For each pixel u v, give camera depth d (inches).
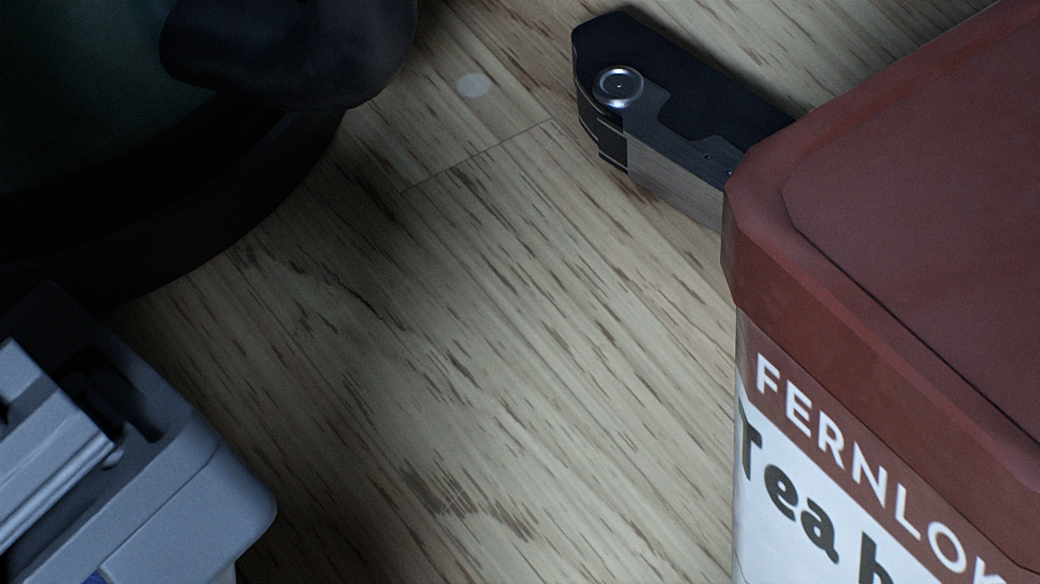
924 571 19.52
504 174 26.20
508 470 24.00
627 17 26.63
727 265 19.68
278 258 25.65
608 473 23.93
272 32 23.53
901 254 18.89
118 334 25.15
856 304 18.54
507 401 24.48
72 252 24.61
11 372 13.31
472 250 25.61
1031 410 18.00
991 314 18.52
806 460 20.19
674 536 23.49
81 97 24.09
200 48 23.99
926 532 19.20
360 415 24.45
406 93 26.92
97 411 13.89
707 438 24.13
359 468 24.08
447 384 24.63
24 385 13.35
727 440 24.11
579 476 23.93
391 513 23.76
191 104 24.99
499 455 24.11
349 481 24.00
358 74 22.84
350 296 25.32
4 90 23.73
